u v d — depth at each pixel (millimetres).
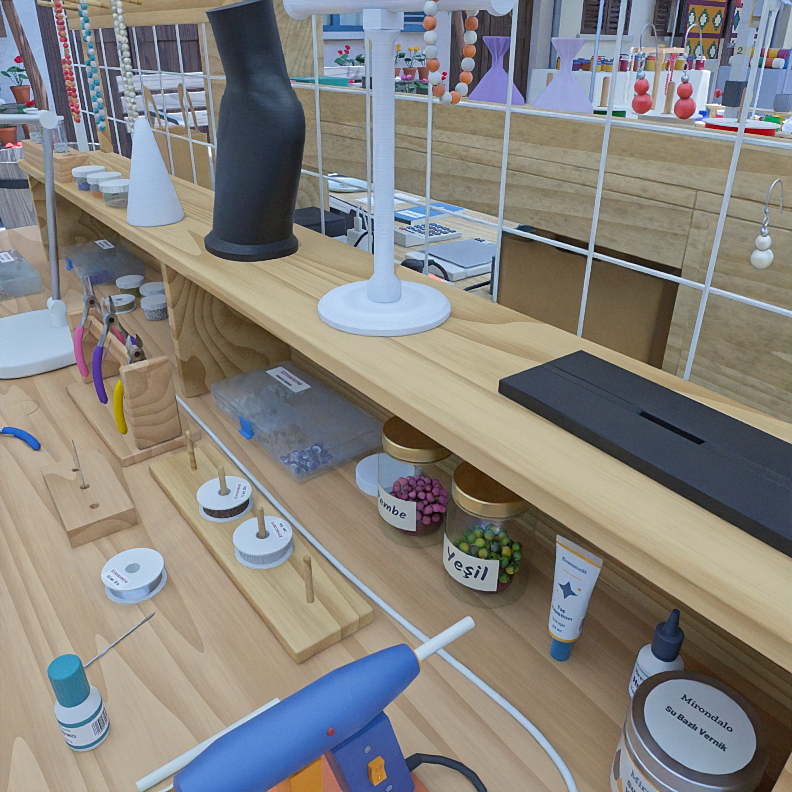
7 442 747
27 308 1111
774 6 1984
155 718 446
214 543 582
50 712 448
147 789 403
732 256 512
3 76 4276
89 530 597
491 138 671
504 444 381
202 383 843
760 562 295
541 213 649
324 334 516
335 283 620
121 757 421
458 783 408
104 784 405
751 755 348
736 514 314
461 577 525
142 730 438
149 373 686
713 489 327
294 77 1199
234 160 667
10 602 536
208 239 713
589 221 608
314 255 696
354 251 709
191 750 419
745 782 335
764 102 7458
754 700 457
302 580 543
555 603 469
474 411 413
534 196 650
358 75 4521
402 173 798
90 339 828
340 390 829
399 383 446
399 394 432
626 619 524
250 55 617
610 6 7437
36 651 493
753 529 309
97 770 413
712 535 312
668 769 343
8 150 3413
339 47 5654
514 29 523
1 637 504
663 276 488
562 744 431
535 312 759
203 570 572
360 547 599
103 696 460
